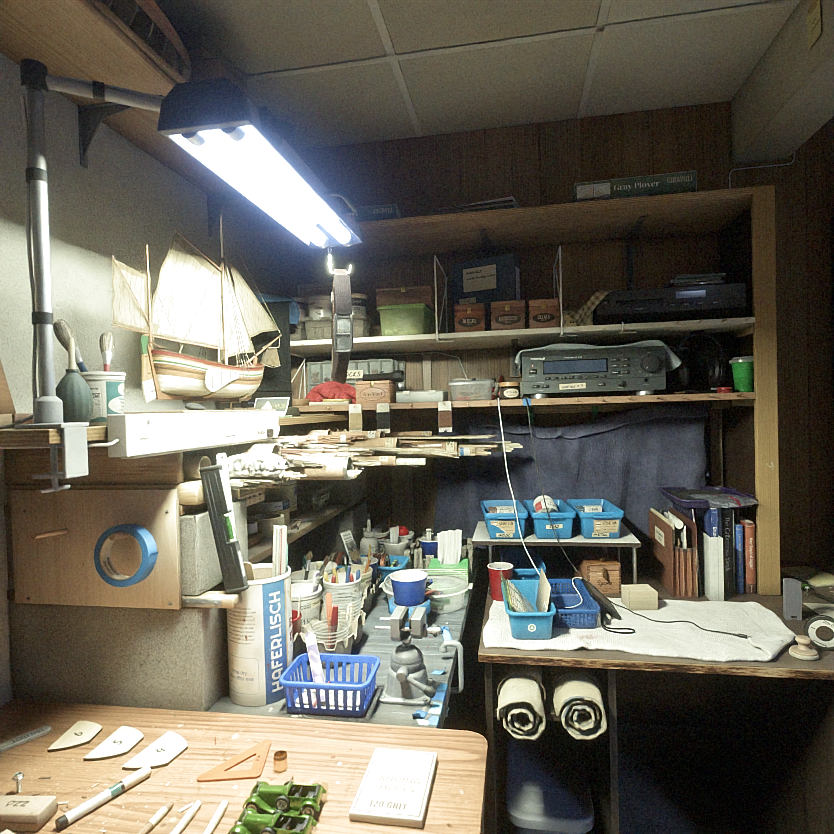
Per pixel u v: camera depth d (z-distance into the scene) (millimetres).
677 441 1969
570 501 1965
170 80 1201
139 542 946
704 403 1957
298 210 1068
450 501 2124
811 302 2000
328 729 936
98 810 758
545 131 2146
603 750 1431
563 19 1579
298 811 733
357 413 1869
